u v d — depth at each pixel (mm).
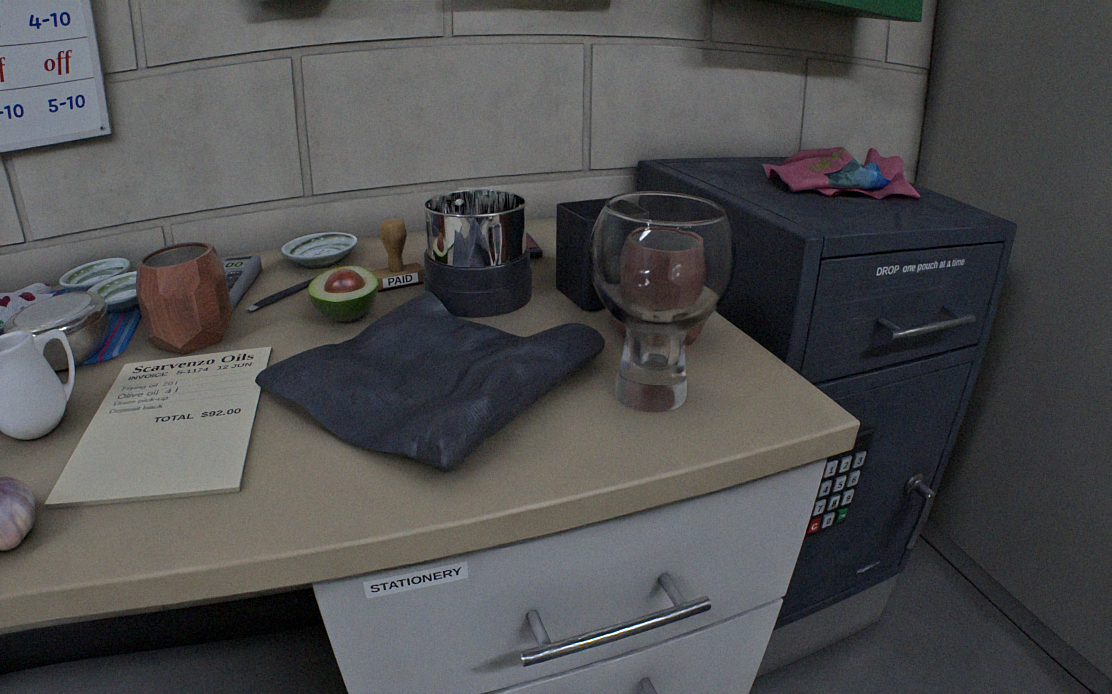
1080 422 899
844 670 1062
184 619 1069
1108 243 815
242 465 428
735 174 905
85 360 561
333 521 389
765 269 722
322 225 870
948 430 913
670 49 918
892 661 1065
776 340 723
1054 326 931
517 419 493
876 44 1027
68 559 339
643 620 461
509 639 480
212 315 583
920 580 1243
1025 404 1008
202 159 775
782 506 521
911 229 696
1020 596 1034
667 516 475
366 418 483
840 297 699
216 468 424
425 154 875
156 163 754
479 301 645
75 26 634
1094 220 830
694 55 934
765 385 537
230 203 813
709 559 518
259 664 1079
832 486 836
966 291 783
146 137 735
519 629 478
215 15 701
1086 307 866
